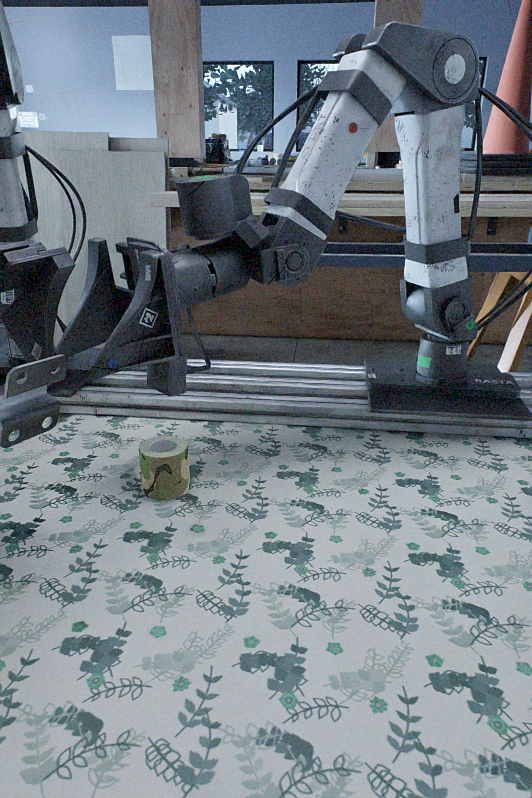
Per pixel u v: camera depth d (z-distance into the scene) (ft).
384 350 11.610
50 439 2.425
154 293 1.740
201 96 16.412
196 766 1.144
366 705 1.268
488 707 1.268
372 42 1.909
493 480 2.135
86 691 1.299
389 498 2.018
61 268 1.607
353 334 12.184
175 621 1.488
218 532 1.834
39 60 35.336
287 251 2.031
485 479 2.141
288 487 2.081
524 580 1.639
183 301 1.925
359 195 5.584
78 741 1.193
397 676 1.338
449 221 2.307
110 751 1.173
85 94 35.746
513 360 5.242
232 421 2.583
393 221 11.272
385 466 2.224
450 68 2.008
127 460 2.261
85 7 34.061
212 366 2.974
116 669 1.353
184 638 1.437
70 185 2.820
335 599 1.562
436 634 1.454
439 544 1.784
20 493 2.043
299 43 33.572
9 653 1.398
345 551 1.749
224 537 1.810
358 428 2.526
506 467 2.224
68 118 36.353
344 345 11.906
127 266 1.970
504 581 1.634
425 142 2.143
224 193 1.926
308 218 2.043
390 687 1.310
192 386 2.784
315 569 1.673
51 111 36.311
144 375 2.857
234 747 1.179
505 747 1.186
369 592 1.588
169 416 2.608
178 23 15.451
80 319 1.900
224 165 16.294
